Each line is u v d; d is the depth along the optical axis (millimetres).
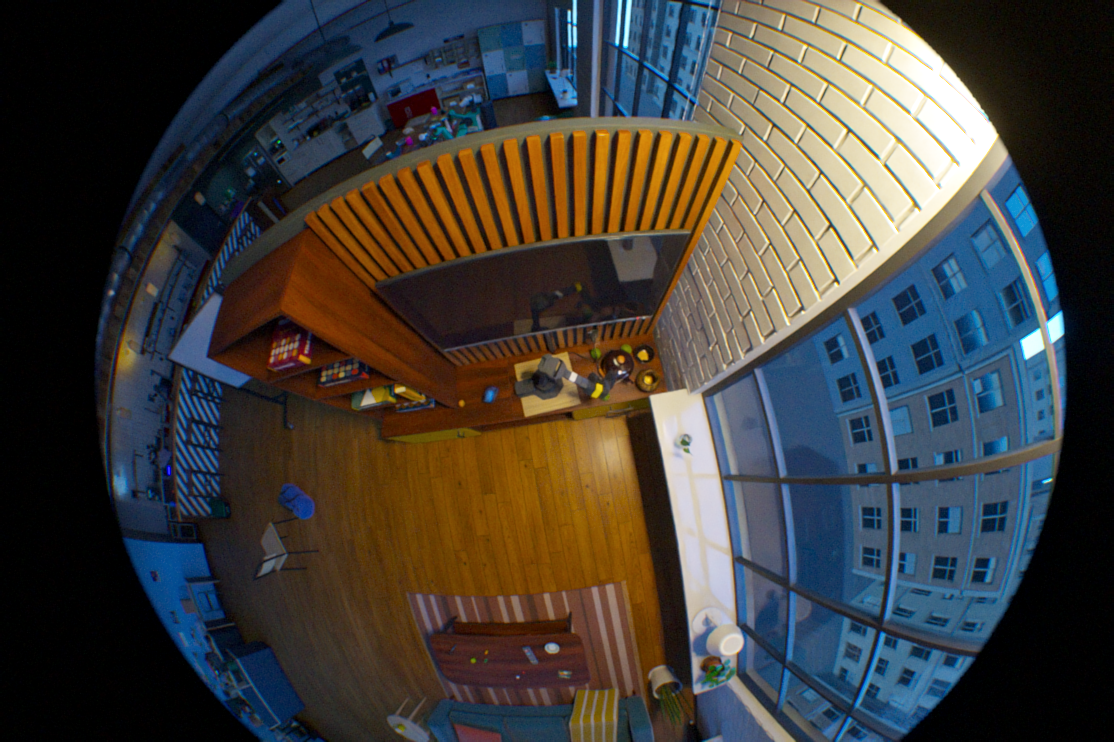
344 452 2254
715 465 1498
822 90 270
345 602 1798
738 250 886
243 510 1932
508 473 2250
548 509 2175
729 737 750
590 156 669
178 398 1282
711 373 1291
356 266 808
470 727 1109
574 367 1903
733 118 617
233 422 2268
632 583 1998
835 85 229
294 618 1589
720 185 767
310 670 1311
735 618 1225
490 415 1816
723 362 1167
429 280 908
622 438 2331
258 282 535
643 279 1161
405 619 1821
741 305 952
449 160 566
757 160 620
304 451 2233
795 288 668
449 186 645
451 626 1834
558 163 654
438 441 2311
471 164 597
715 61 524
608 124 572
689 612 1258
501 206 766
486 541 2090
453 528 2111
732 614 1235
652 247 963
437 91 3452
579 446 2314
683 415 1577
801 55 239
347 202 580
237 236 2440
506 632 1719
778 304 749
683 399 1602
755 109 516
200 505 1413
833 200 426
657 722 1473
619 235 889
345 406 1398
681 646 1794
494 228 848
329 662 1458
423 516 2128
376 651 1649
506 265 935
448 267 872
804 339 775
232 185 2399
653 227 980
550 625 1750
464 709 1330
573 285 1130
